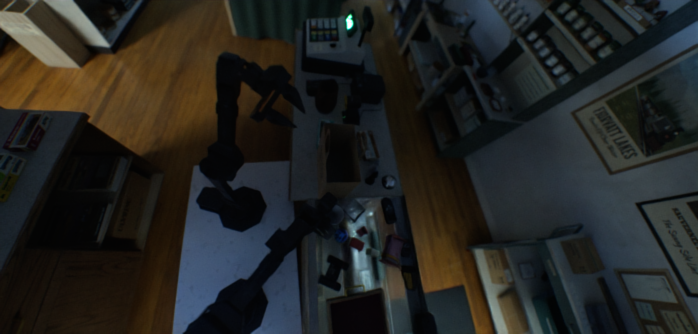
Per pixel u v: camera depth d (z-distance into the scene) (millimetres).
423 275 1816
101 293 962
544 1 1690
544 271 1586
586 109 1436
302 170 997
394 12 3748
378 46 3204
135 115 1761
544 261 1321
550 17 1470
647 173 1131
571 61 1511
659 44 1070
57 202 1020
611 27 1270
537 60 1583
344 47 1201
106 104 1731
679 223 994
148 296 1275
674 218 1013
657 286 1054
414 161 2365
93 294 918
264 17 2340
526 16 1754
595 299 1190
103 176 1085
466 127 2155
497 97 1902
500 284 1708
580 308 1131
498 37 2155
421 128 2637
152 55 2074
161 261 1376
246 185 976
